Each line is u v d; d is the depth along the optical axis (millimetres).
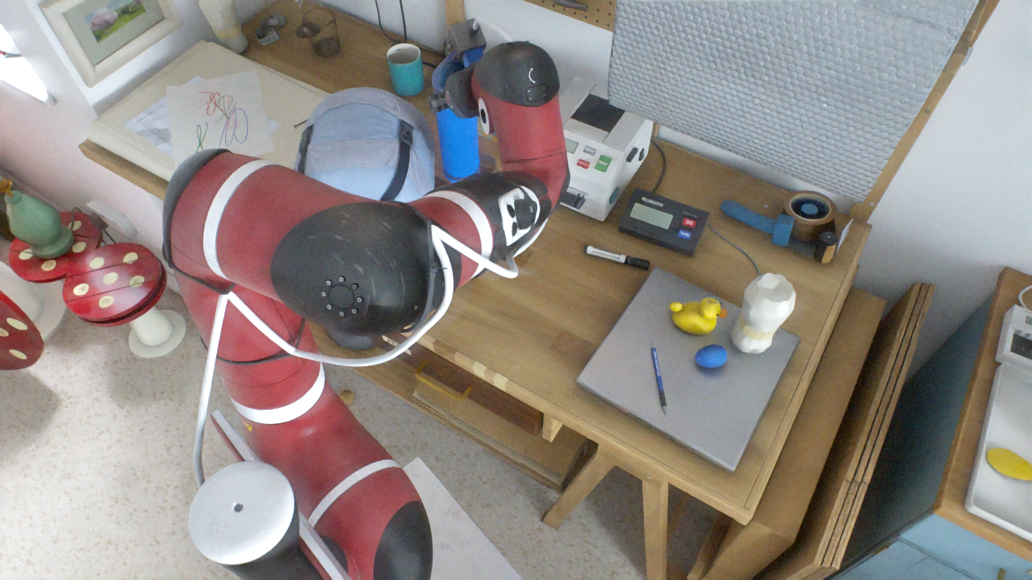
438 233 541
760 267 1395
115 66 1593
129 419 2163
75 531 1968
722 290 1364
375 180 1209
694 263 1401
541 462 1780
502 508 2008
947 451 1218
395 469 831
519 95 829
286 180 539
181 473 2066
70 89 1600
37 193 2539
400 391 1981
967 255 1411
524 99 831
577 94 1467
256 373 704
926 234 1428
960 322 1545
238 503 550
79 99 1615
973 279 1445
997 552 1127
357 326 519
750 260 1405
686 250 1398
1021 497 1108
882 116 920
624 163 1407
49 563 1918
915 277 1523
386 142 1239
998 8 1062
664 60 1429
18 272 2125
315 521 784
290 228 514
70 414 2172
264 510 546
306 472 801
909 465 1388
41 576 1899
